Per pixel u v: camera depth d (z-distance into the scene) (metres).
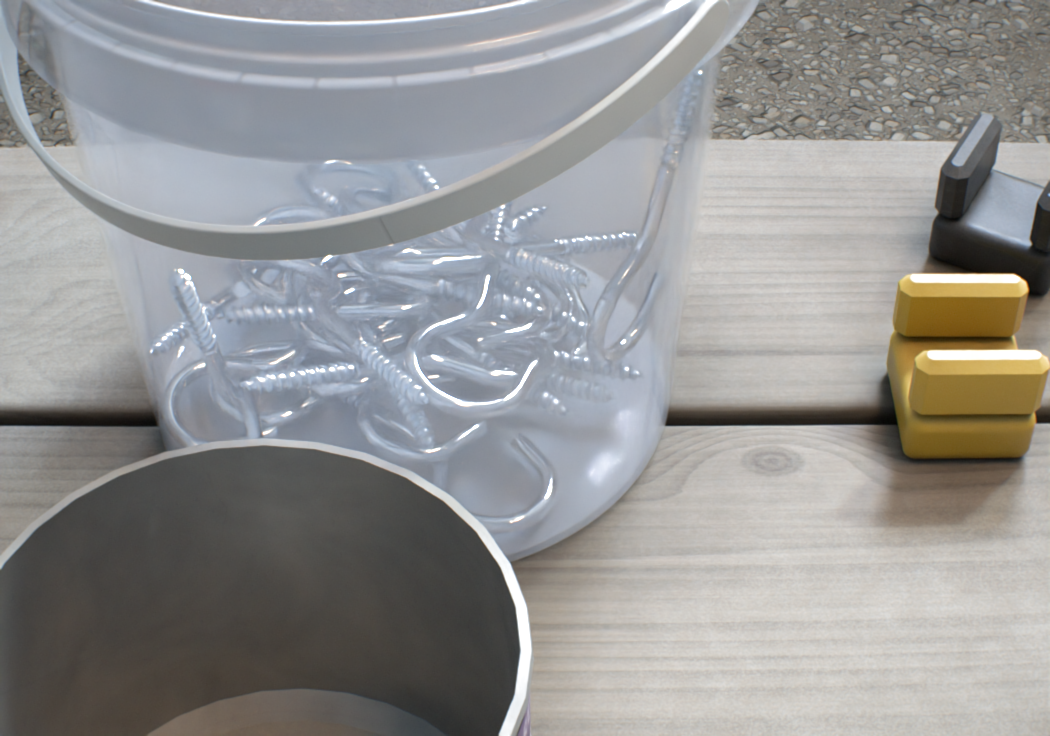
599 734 0.483
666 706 0.490
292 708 0.481
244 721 0.480
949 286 0.553
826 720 0.485
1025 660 0.498
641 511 0.541
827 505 0.542
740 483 0.549
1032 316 0.602
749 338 0.595
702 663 0.500
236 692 0.479
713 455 0.558
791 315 0.603
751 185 0.654
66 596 0.421
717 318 0.602
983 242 0.605
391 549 0.434
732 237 0.633
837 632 0.507
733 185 0.654
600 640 0.506
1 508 0.543
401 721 0.476
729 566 0.525
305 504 0.433
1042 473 0.550
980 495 0.544
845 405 0.574
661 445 0.561
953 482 0.548
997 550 0.528
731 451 0.559
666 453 0.558
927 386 0.531
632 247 0.535
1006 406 0.536
